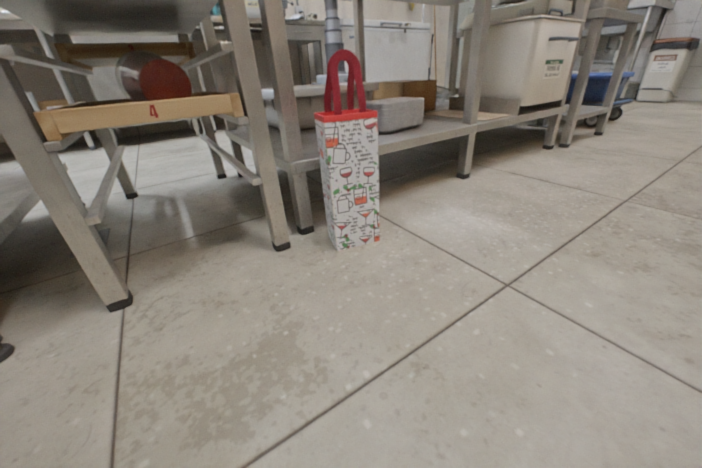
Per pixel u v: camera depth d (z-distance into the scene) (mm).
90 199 1163
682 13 2772
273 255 721
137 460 337
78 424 376
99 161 1780
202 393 408
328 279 625
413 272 630
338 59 547
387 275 626
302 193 753
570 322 485
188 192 1173
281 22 582
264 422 370
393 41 3016
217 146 977
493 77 1204
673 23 2842
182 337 502
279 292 595
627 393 375
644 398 368
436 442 339
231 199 1076
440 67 4453
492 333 475
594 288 555
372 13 3534
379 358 445
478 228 786
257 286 616
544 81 1165
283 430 360
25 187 781
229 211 978
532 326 483
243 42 525
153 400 402
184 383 424
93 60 774
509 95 1173
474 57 944
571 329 472
